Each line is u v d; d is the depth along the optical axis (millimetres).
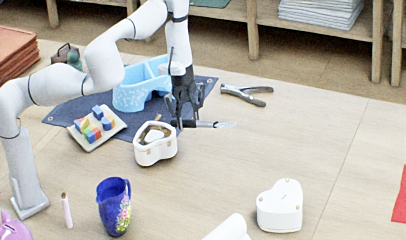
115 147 2188
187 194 1938
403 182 1841
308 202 1839
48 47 2923
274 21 3879
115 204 1759
